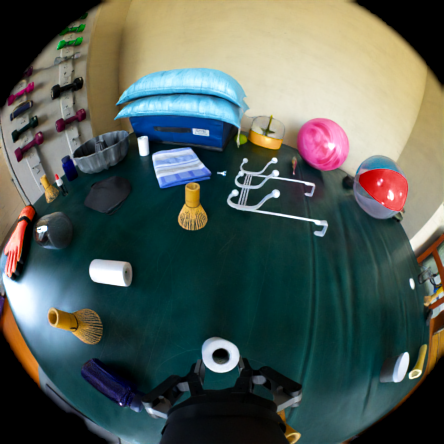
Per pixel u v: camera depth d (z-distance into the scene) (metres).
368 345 0.169
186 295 0.237
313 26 0.294
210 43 0.623
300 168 0.679
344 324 0.219
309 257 0.330
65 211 0.282
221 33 0.537
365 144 0.841
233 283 0.267
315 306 0.249
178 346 0.174
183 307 0.222
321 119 0.531
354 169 1.041
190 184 0.287
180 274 0.260
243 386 0.074
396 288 0.282
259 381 0.092
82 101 0.419
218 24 0.463
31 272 0.130
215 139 0.565
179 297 0.232
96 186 0.310
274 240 0.349
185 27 0.485
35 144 0.244
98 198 0.309
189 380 0.088
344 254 0.352
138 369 0.128
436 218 0.327
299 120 0.958
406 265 0.366
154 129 0.544
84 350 0.107
